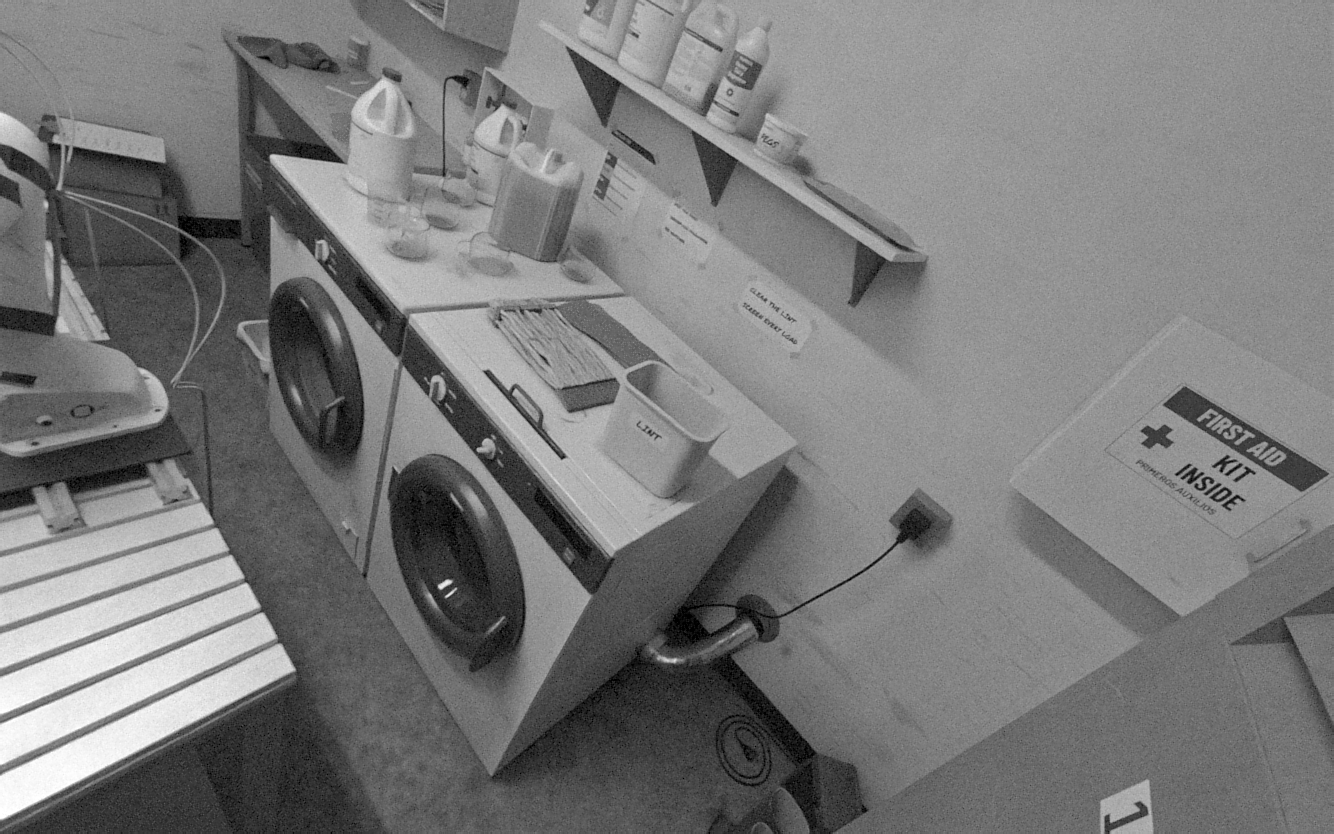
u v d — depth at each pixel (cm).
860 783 174.2
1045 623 131.7
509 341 124.0
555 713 148.3
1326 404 87.7
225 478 175.9
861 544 156.1
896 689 159.4
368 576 165.3
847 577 161.1
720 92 134.0
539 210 151.5
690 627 204.6
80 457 77.3
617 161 178.4
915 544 141.1
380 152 139.5
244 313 232.4
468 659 125.5
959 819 33.8
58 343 74.8
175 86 218.9
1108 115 105.7
